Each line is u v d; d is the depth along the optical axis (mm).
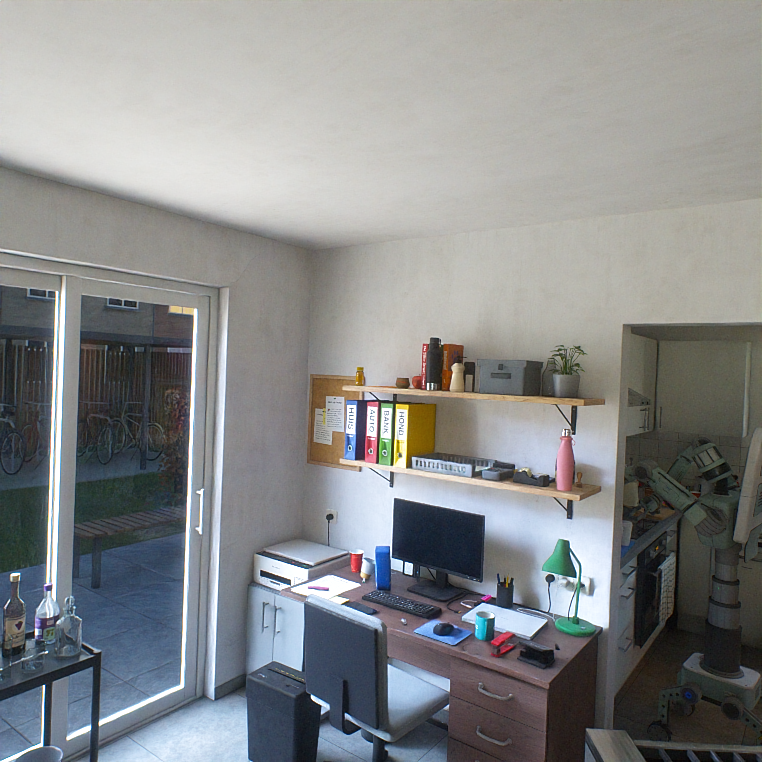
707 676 3045
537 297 2964
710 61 1410
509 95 1621
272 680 2819
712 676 3031
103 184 2593
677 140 1876
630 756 1484
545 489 2632
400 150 2055
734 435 4555
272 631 3366
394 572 3368
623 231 2729
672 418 4809
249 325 3459
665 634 4484
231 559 3423
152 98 1727
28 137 2073
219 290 3377
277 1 1245
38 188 2520
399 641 3202
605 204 2591
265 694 2784
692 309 2560
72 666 2233
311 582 3154
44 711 2534
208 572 3403
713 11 1220
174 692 3264
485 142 1955
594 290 2802
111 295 2890
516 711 2313
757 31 1283
